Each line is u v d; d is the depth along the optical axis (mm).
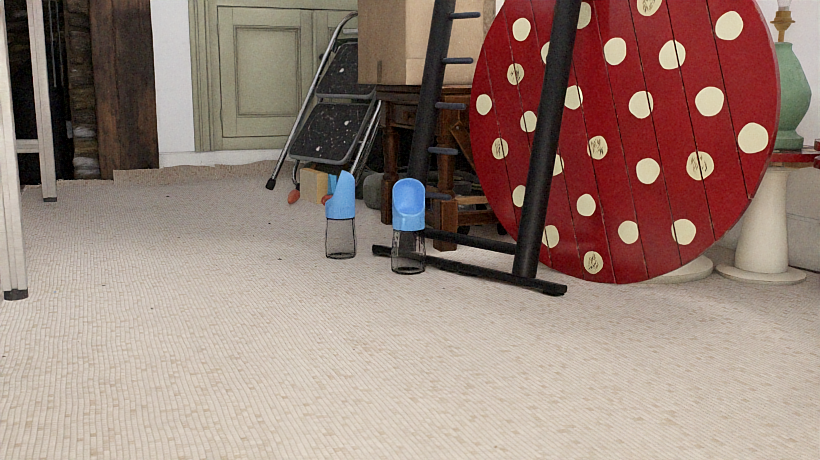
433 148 1885
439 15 1886
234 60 3474
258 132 3563
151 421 1024
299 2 3530
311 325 1423
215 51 3433
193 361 1240
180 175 3320
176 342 1328
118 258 1941
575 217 1755
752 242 1753
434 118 1900
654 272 1626
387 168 2371
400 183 1806
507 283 1719
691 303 1572
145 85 3223
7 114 1510
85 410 1056
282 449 948
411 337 1359
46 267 1846
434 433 992
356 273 1802
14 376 1175
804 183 1873
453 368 1215
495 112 1897
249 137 3553
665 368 1218
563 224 1779
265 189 3146
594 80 1695
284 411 1056
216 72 3450
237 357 1259
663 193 1599
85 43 3170
